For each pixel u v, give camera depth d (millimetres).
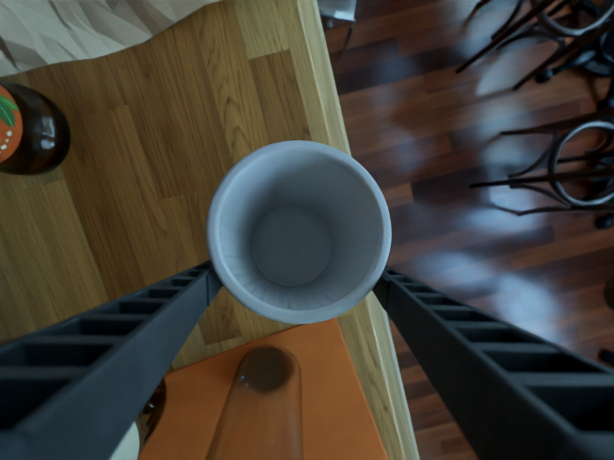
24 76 223
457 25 1156
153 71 225
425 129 1205
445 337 55
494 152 1226
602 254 1301
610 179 1161
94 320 54
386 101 1186
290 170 116
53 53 215
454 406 52
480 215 1260
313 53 247
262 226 183
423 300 74
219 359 255
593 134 1229
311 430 266
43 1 191
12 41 202
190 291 73
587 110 1215
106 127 229
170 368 257
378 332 282
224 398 260
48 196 235
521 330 56
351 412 265
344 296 89
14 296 245
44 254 241
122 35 212
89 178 234
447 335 55
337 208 140
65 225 238
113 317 54
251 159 92
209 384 257
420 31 1154
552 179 875
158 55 223
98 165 233
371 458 272
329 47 1152
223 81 227
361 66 1165
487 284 1303
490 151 1225
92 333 54
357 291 87
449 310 66
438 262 1282
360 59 1161
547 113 1212
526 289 1312
